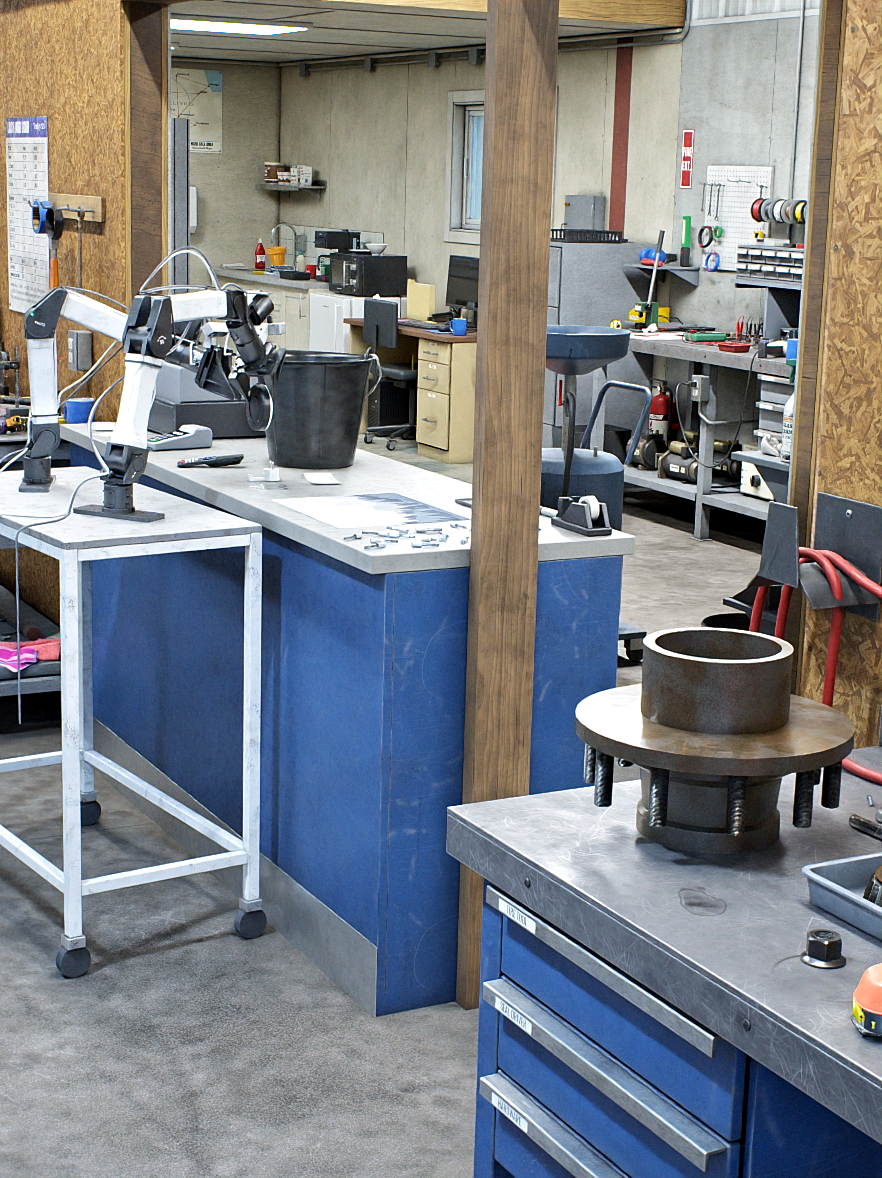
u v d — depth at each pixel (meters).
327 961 4.108
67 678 3.921
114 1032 3.815
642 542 9.100
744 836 2.270
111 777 5.337
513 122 3.608
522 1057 2.347
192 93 14.410
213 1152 3.362
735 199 9.805
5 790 5.259
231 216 14.747
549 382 10.365
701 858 2.250
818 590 2.686
